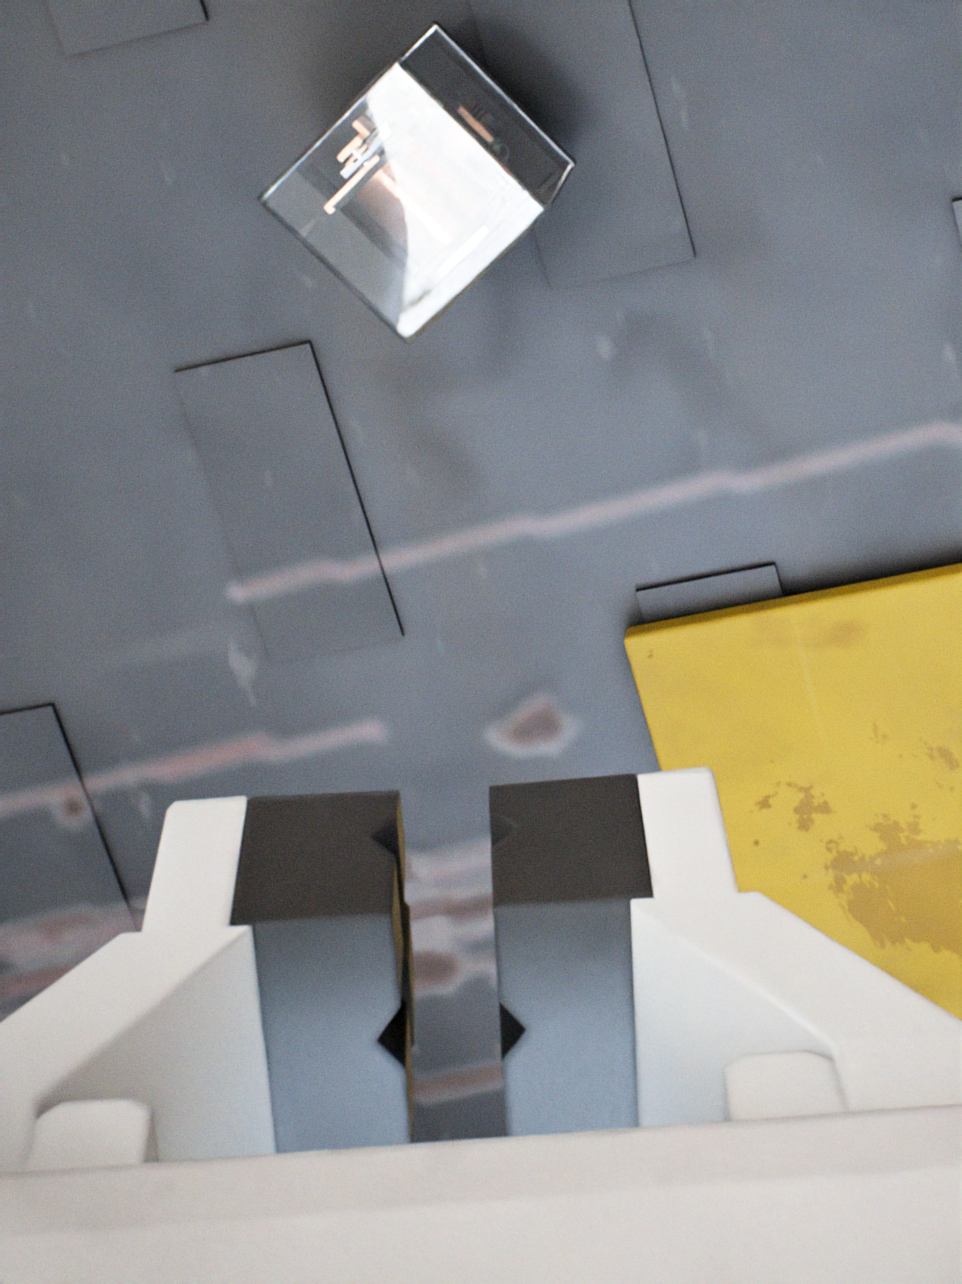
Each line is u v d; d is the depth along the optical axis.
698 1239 0.100
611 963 0.141
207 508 0.372
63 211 0.357
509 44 0.340
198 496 0.371
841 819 0.373
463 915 0.391
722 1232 0.100
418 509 0.368
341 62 0.345
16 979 0.407
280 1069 0.142
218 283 0.358
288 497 0.369
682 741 0.371
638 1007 0.142
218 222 0.355
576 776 0.382
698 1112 0.139
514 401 0.361
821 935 0.135
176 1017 0.132
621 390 0.358
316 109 0.347
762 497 0.362
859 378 0.354
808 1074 0.122
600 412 0.360
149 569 0.377
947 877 0.375
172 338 0.362
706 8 0.337
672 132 0.343
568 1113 0.146
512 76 0.342
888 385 0.354
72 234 0.358
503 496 0.366
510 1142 0.107
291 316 0.359
